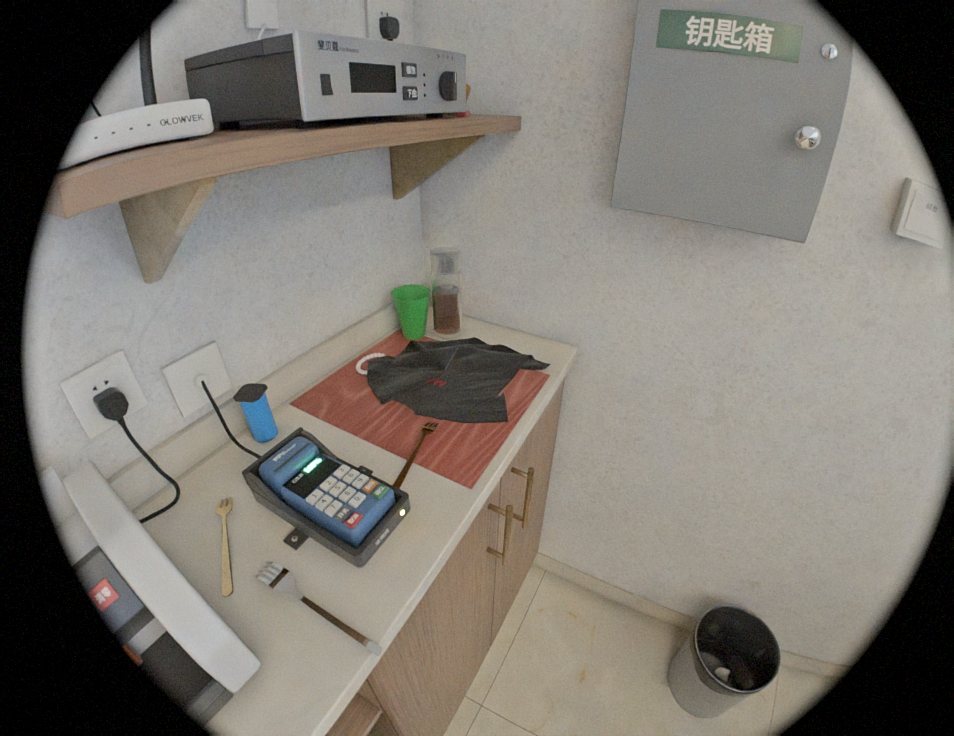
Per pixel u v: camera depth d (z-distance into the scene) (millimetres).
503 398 741
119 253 434
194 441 573
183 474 566
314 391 745
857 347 652
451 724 988
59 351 393
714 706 919
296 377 728
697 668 918
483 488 577
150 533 478
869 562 811
